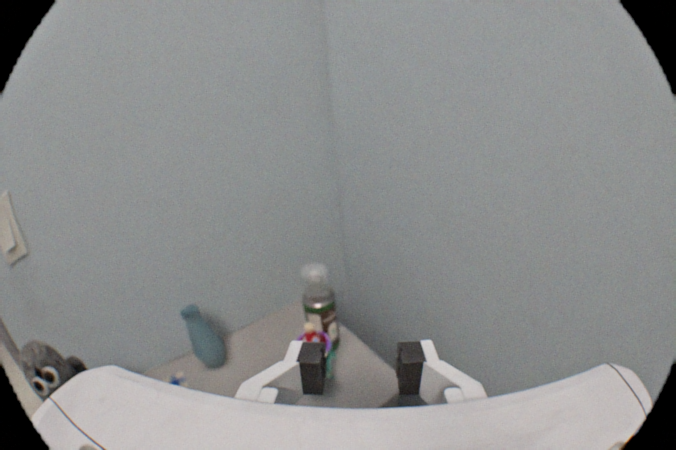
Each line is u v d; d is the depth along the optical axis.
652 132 0.134
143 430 0.050
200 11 0.328
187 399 0.066
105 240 0.365
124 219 0.378
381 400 0.423
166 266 0.450
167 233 0.434
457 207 0.393
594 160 0.211
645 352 0.170
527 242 0.315
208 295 0.522
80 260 0.341
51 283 0.307
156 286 0.447
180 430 0.054
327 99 0.533
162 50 0.322
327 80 0.517
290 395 0.098
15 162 0.211
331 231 0.663
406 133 0.421
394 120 0.431
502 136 0.298
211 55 0.373
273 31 0.415
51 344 0.315
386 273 0.593
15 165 0.212
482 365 0.440
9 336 0.221
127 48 0.285
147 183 0.386
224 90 0.410
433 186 0.417
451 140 0.361
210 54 0.371
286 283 0.634
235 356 0.522
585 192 0.231
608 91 0.167
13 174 0.213
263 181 0.516
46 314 0.305
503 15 0.225
